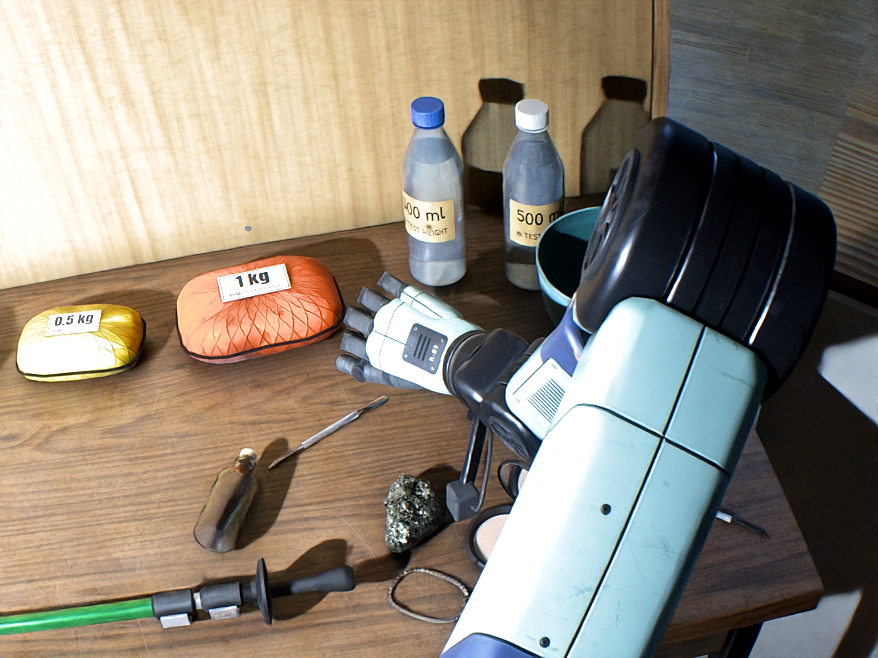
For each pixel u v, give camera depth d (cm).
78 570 97.9
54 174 119.4
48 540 101.3
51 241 125.8
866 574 105.9
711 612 75.9
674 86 247.6
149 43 107.5
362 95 109.7
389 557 89.6
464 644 41.1
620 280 38.9
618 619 38.0
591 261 42.4
